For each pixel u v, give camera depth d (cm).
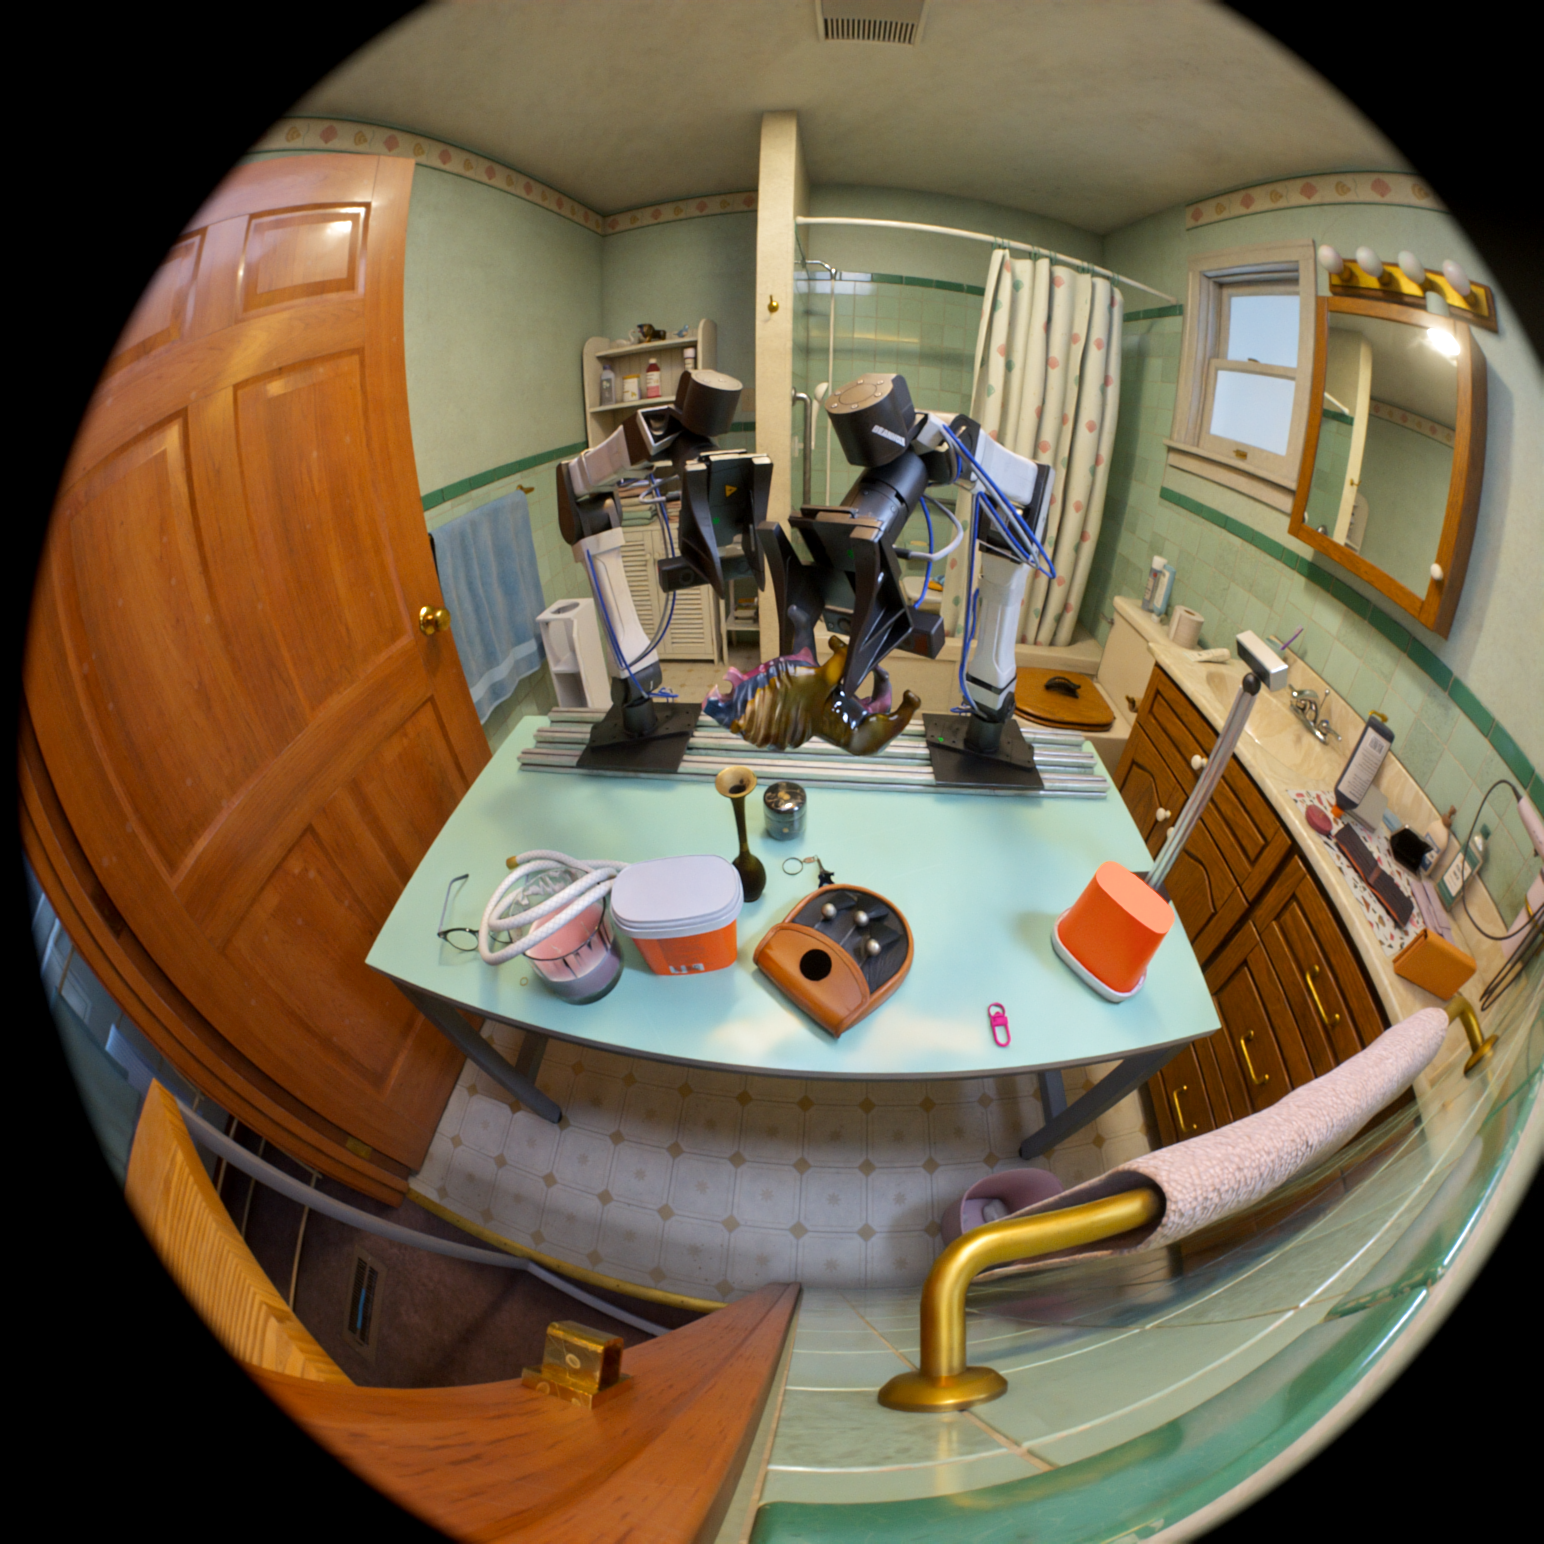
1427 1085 20.0
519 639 160.1
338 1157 50.4
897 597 37.2
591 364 178.9
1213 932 81.6
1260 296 75.8
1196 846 91.4
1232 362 99.6
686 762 84.2
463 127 39.1
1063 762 87.1
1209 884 86.4
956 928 63.4
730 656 277.4
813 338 193.8
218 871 36.2
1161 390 139.3
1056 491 170.1
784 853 72.9
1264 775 70.2
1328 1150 14.1
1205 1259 19.6
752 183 140.0
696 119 80.3
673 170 117.0
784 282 124.7
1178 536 148.3
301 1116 45.0
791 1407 8.8
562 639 178.8
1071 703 163.1
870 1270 75.2
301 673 55.1
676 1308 65.4
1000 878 69.8
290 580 48.4
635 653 77.2
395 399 59.7
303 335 30.5
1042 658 208.5
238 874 40.8
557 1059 108.3
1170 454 143.1
